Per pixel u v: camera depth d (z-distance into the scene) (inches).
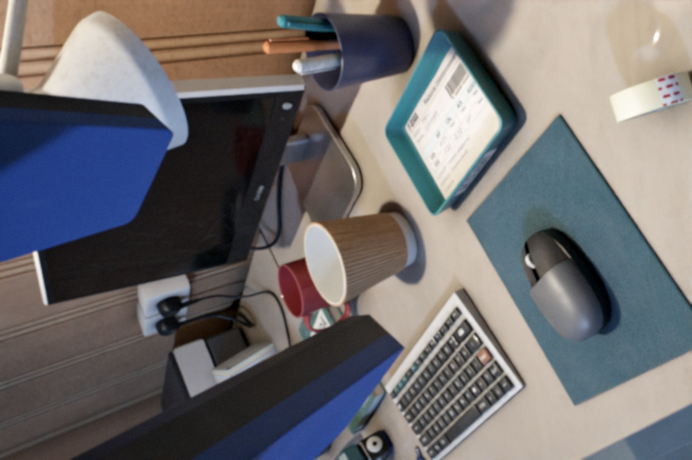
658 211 18.76
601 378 22.15
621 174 19.52
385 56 25.52
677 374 19.62
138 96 16.04
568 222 21.64
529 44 21.29
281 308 47.35
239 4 30.35
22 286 39.20
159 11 28.22
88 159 3.48
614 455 65.34
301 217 40.49
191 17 29.45
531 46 21.24
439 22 24.81
